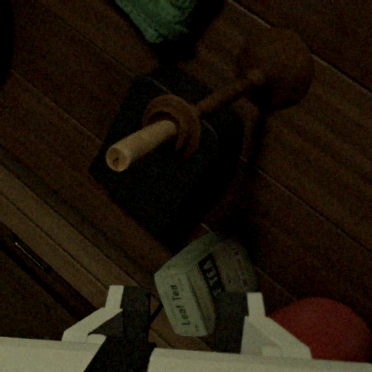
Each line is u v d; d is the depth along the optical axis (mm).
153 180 546
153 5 478
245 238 559
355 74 437
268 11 457
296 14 445
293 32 452
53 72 621
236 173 535
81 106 616
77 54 591
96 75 587
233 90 431
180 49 517
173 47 521
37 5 596
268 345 200
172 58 526
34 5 598
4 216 1284
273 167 510
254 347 208
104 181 585
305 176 495
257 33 467
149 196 558
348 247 498
